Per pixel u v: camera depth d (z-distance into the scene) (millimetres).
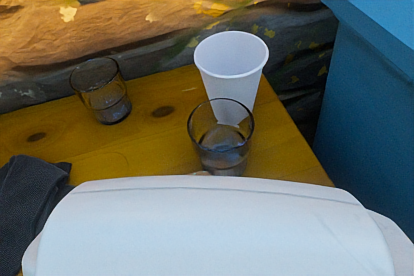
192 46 472
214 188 53
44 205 317
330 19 500
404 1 244
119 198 52
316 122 755
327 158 473
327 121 436
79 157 383
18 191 336
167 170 350
